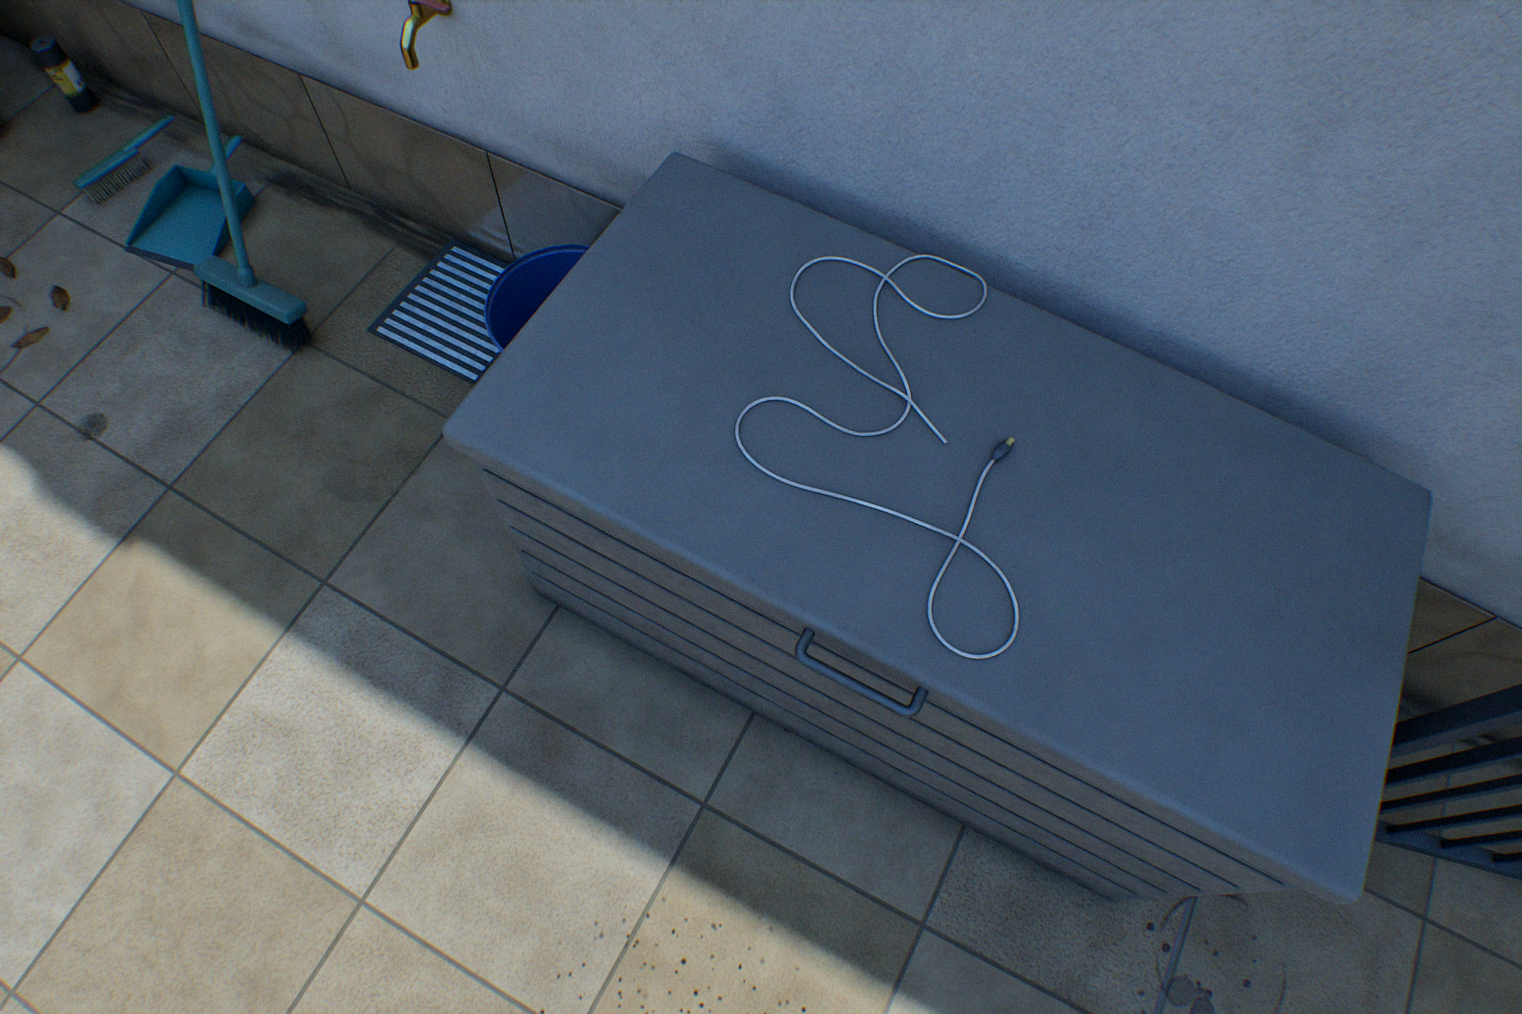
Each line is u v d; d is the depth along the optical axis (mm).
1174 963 1319
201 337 1754
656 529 976
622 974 1281
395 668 1470
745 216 1193
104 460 1616
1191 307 1116
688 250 1161
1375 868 1395
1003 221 1158
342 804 1366
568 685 1474
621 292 1123
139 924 1266
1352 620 969
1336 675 938
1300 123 857
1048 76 957
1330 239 941
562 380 1058
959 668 922
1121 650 940
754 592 953
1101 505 1019
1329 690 930
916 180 1174
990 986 1296
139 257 1842
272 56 1667
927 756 1163
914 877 1363
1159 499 1027
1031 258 1186
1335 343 1046
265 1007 1229
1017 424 1064
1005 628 945
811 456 1028
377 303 1812
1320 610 972
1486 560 1194
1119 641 944
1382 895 1375
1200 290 1088
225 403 1686
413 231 1903
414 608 1519
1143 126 949
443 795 1382
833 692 1131
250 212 1912
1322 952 1333
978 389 1084
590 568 1231
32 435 1632
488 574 1555
